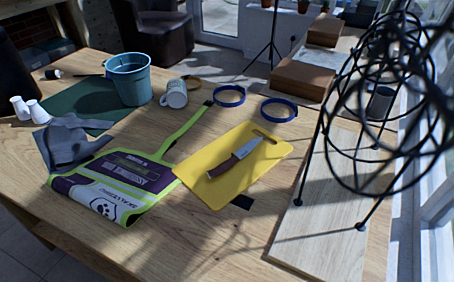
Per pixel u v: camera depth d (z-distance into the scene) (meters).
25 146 0.890
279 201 0.739
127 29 2.910
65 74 1.237
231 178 0.787
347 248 0.623
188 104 1.069
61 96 1.099
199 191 0.754
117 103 1.065
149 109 1.044
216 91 1.122
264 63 3.241
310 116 1.016
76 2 2.667
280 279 0.590
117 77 0.944
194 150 0.881
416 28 0.236
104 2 3.138
